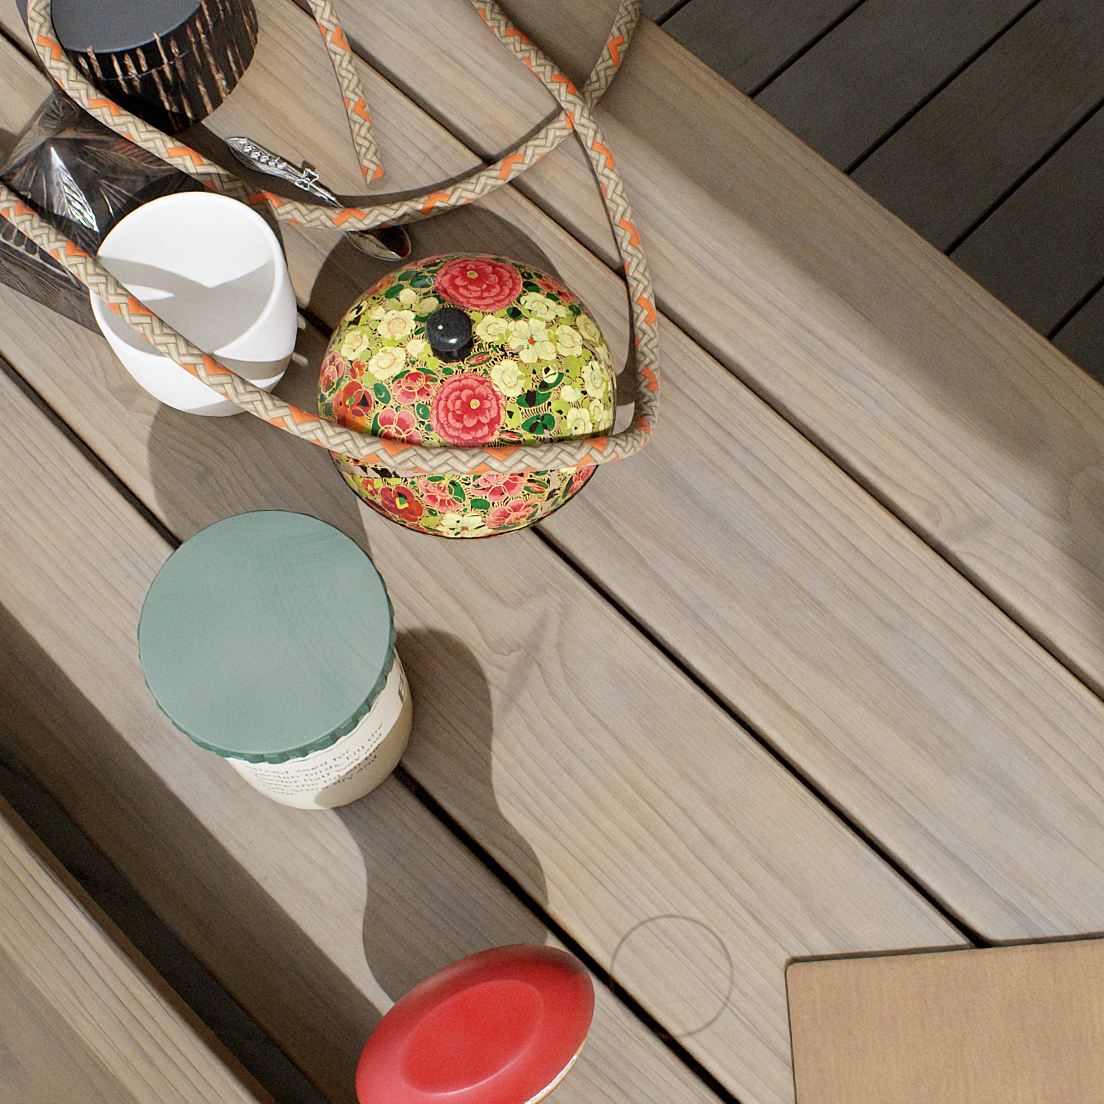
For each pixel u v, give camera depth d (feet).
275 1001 2.397
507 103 2.901
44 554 2.636
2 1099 2.007
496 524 2.432
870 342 2.733
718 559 2.613
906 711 2.526
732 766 2.501
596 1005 2.388
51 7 2.681
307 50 2.951
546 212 2.877
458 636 2.577
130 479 2.676
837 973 2.384
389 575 2.612
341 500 2.656
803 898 2.433
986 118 6.163
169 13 2.671
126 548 2.637
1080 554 2.603
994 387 2.702
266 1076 3.199
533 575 2.608
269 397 2.367
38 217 2.488
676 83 2.910
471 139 2.892
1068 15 6.323
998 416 2.685
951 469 2.655
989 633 2.565
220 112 2.910
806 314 2.752
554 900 2.439
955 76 6.283
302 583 2.111
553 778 2.500
